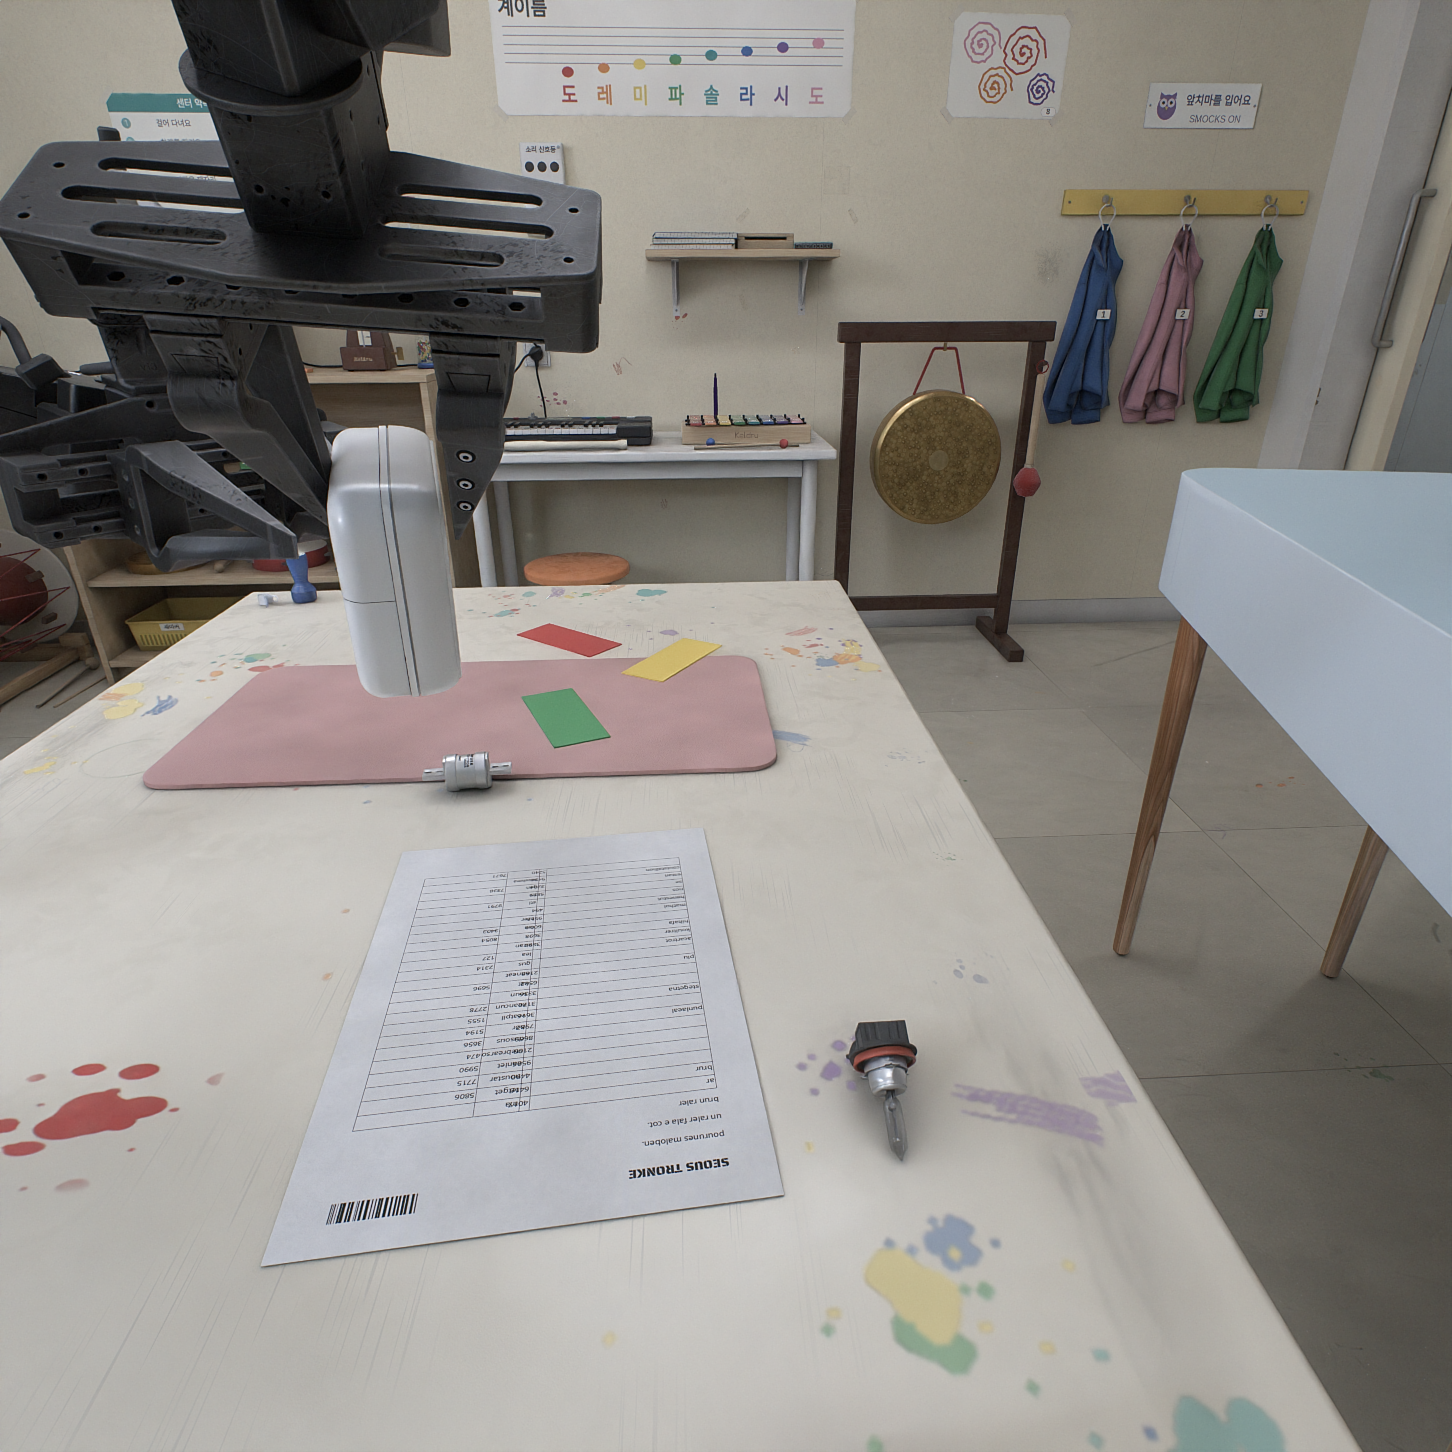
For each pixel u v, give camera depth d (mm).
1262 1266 957
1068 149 2347
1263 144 2368
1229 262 2487
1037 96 2292
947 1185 379
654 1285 341
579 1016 470
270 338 282
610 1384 310
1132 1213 367
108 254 219
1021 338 2346
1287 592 790
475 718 805
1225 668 2543
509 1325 328
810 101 2268
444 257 236
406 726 790
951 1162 389
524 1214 367
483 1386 309
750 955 515
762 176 2333
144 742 773
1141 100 2310
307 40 196
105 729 797
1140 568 2857
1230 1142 1099
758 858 606
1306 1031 1267
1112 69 2277
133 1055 447
